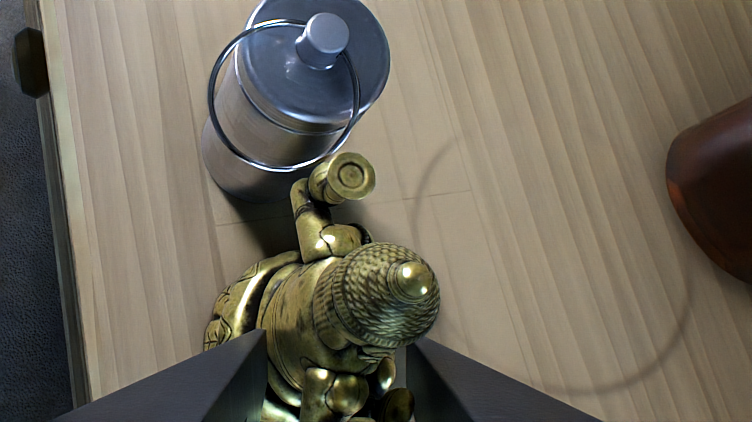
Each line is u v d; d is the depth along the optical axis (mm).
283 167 136
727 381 182
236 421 118
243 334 136
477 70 199
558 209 190
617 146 197
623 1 211
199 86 188
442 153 190
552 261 185
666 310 185
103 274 170
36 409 914
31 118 1025
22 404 914
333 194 127
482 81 198
